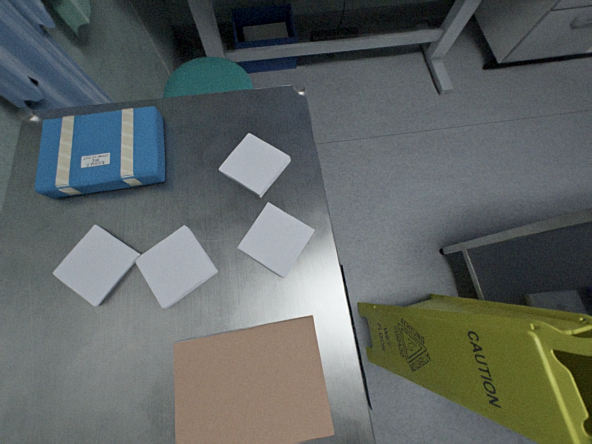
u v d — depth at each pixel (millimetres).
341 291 366
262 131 448
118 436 312
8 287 364
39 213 397
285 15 1628
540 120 1591
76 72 629
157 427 315
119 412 320
